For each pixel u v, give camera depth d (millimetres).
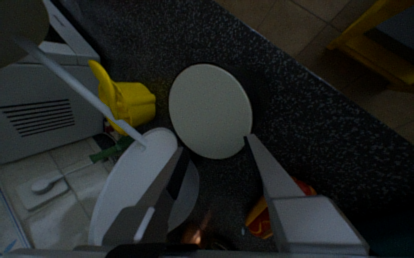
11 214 323
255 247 265
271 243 236
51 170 411
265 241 243
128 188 200
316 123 138
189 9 173
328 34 683
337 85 729
